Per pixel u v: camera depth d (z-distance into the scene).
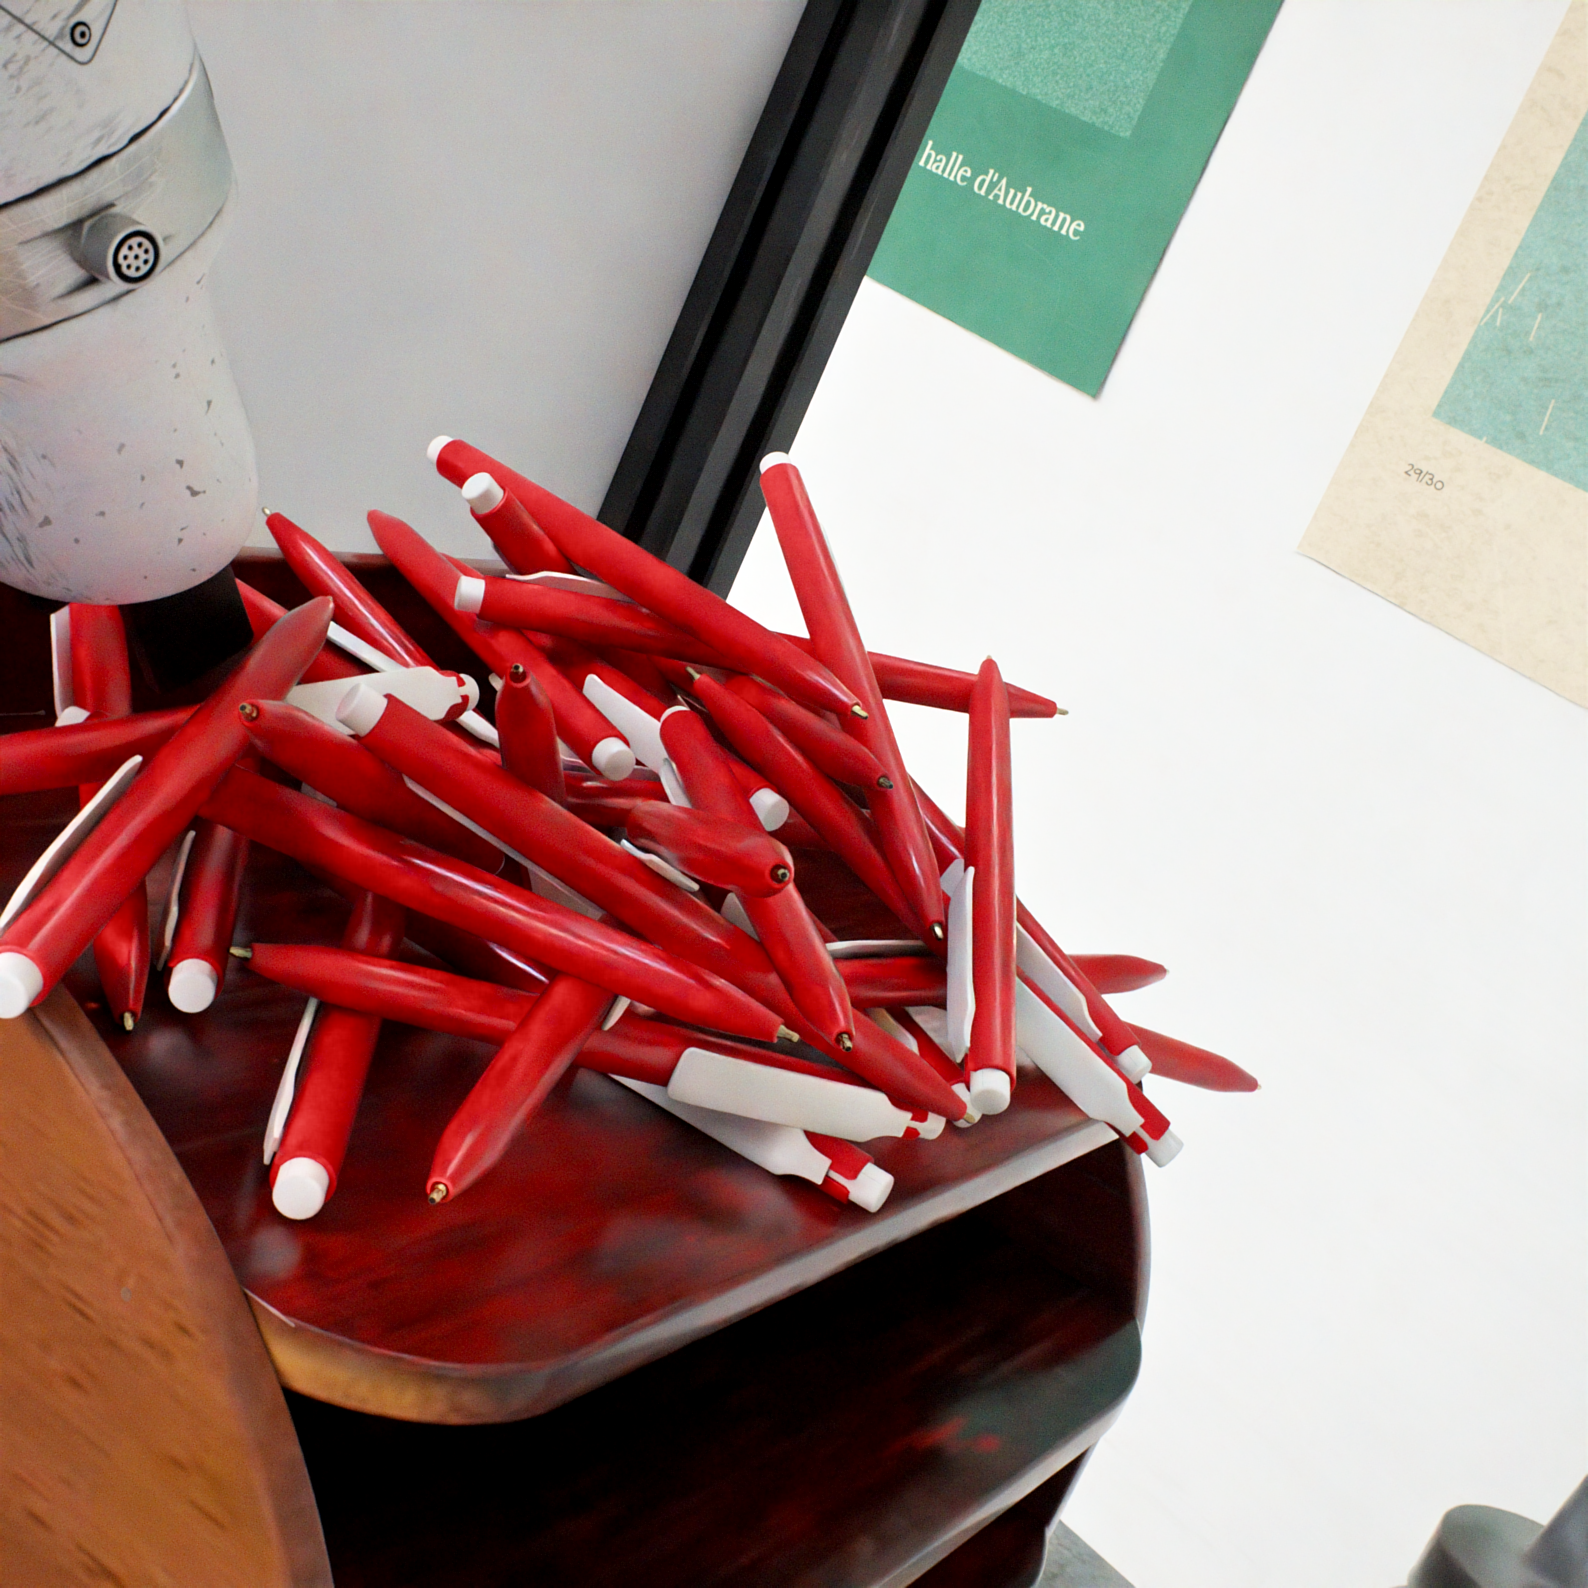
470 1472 0.444
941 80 0.891
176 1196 0.352
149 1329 0.348
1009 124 1.900
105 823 0.380
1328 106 1.719
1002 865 0.529
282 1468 0.344
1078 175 1.852
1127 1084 0.528
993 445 1.885
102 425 0.397
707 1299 0.408
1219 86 1.777
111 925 0.421
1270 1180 1.671
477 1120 0.370
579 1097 0.459
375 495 0.866
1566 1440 1.520
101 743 0.407
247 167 0.777
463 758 0.423
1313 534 1.691
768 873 0.357
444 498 0.886
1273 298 1.734
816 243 0.888
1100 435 1.820
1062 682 1.822
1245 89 1.765
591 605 0.559
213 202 0.399
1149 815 1.761
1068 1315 0.609
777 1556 0.459
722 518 0.927
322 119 0.786
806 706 0.582
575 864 0.433
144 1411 0.349
